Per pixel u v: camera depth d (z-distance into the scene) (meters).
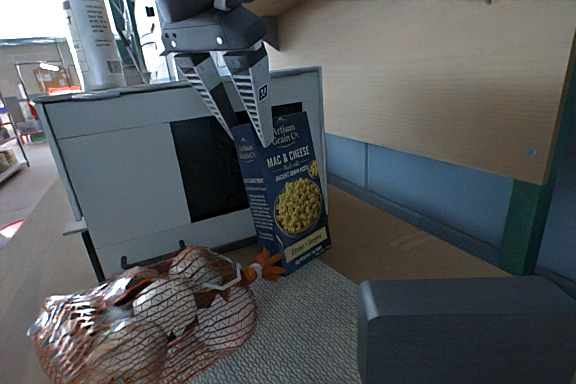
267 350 0.328
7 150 5.170
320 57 0.792
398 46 0.562
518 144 0.418
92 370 0.202
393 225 0.551
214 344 0.274
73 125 0.373
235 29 0.277
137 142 0.407
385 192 0.838
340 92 0.749
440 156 0.534
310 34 0.809
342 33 0.693
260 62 0.309
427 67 0.518
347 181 0.996
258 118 0.355
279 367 0.308
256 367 0.311
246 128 0.392
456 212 0.649
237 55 0.301
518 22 0.387
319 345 0.328
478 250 0.624
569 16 0.342
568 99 0.385
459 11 0.449
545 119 0.384
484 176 0.577
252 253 0.513
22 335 0.392
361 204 0.644
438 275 0.416
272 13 0.913
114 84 0.499
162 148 0.421
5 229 2.002
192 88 0.414
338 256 0.480
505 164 0.440
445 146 0.521
